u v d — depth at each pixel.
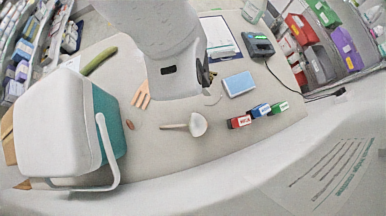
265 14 1.277
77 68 0.429
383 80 0.176
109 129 0.313
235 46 0.481
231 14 0.519
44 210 0.136
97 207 0.206
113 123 0.346
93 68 0.435
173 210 0.177
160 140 0.412
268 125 0.443
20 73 0.417
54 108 0.165
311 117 0.409
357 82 0.489
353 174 0.069
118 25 0.099
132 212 0.184
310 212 0.072
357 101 0.242
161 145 0.409
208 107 0.439
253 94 0.458
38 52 0.807
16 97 0.392
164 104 0.431
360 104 0.208
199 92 0.155
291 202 0.103
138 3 0.080
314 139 0.225
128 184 0.370
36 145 0.147
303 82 1.309
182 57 0.147
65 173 0.149
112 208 0.203
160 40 0.127
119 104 0.421
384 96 0.114
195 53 0.145
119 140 0.355
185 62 0.147
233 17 0.516
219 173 0.289
